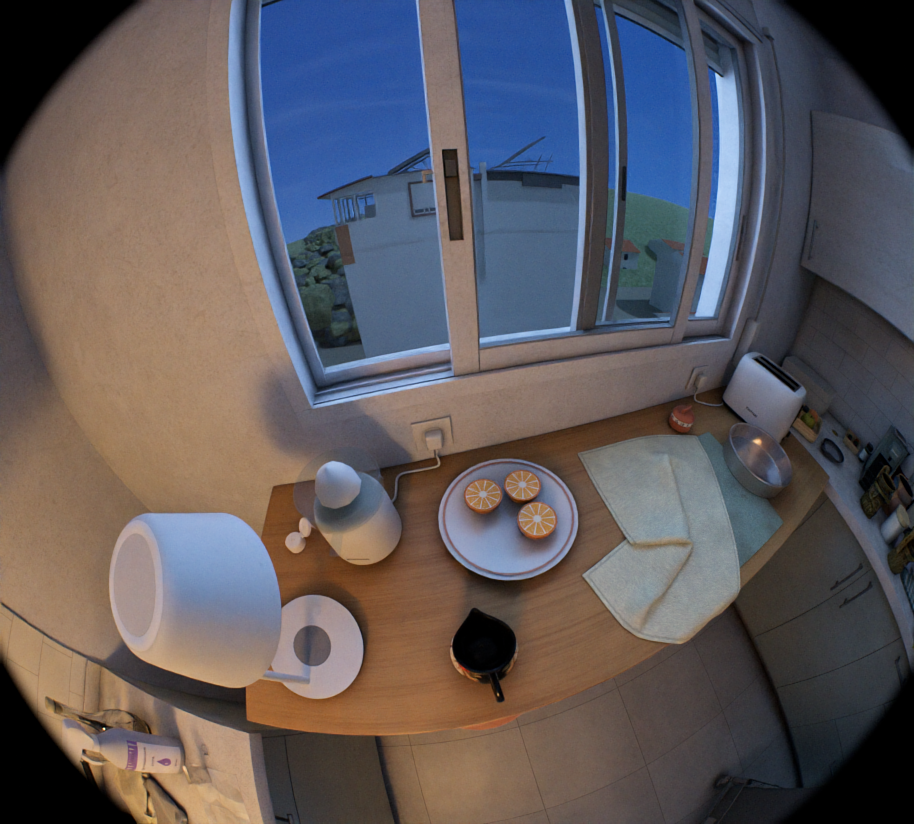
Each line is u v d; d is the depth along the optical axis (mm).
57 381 248
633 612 354
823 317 582
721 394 770
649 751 466
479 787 489
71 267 162
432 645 365
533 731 678
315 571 465
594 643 337
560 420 702
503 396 615
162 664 84
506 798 434
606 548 465
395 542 494
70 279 172
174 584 118
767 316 648
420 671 331
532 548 480
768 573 651
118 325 289
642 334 605
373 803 327
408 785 494
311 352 547
